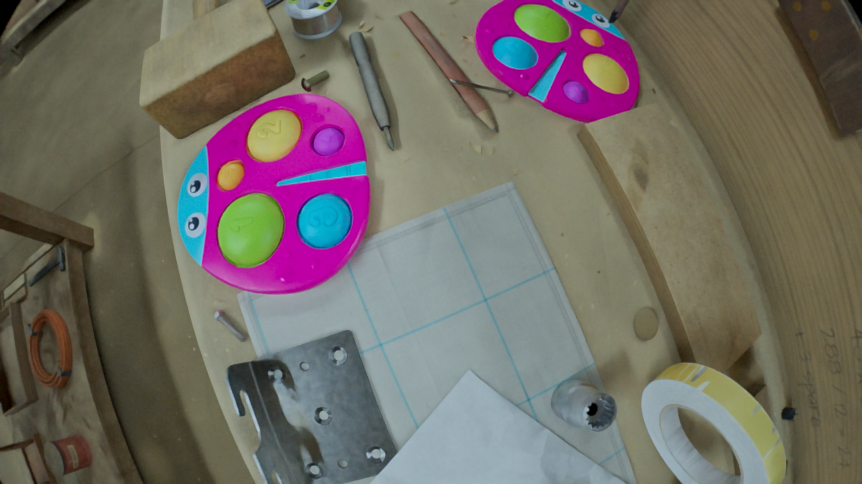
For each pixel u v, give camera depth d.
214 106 0.236
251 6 0.211
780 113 0.179
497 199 0.251
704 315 0.226
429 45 0.269
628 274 0.248
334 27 0.274
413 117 0.261
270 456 0.192
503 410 0.223
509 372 0.229
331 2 0.250
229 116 0.256
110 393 0.955
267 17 0.209
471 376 0.226
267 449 0.192
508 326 0.235
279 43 0.219
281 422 0.212
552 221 0.252
